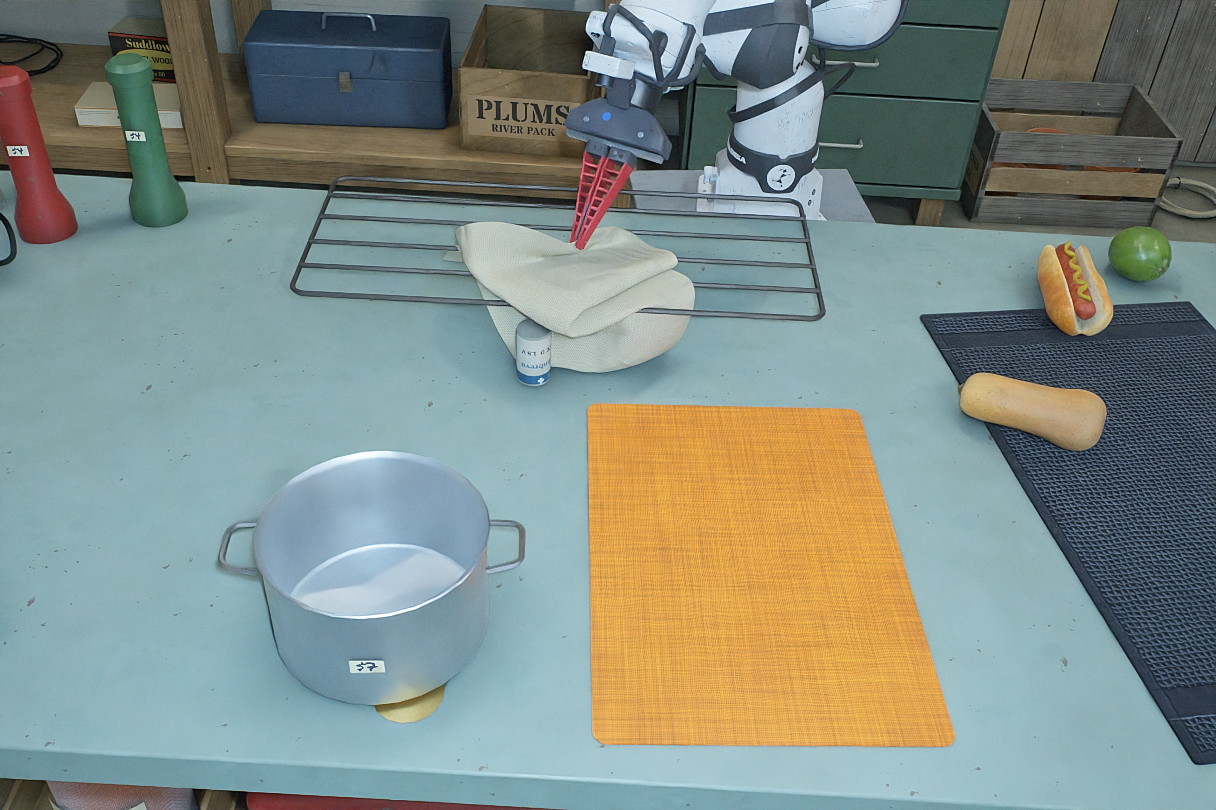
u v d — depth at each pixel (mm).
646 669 898
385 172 2771
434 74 2768
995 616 959
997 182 2914
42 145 1274
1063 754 859
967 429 1144
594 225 1151
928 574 992
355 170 2770
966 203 3020
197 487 1030
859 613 953
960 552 1014
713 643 921
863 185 2845
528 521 1017
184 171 2787
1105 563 1008
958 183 2849
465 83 2683
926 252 1397
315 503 919
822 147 2780
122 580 944
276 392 1136
